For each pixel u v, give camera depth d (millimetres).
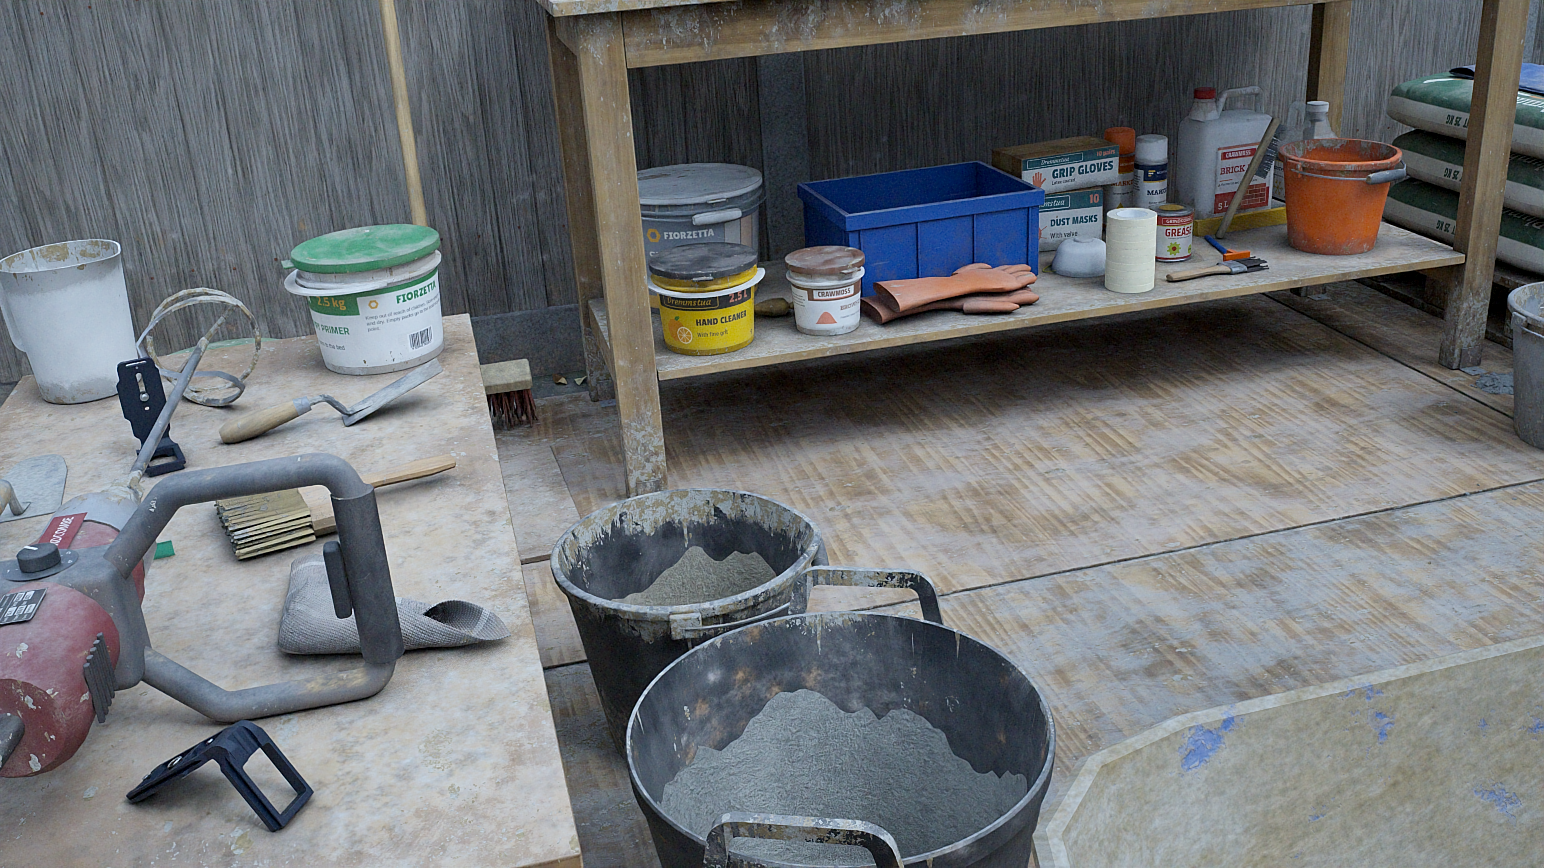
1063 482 2369
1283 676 1794
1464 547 2072
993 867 1144
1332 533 2140
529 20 2755
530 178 2867
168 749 1024
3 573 970
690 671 1383
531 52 2779
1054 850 636
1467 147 2583
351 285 1702
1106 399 2698
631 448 2347
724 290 2307
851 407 2742
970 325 2425
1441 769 748
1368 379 2708
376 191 2805
